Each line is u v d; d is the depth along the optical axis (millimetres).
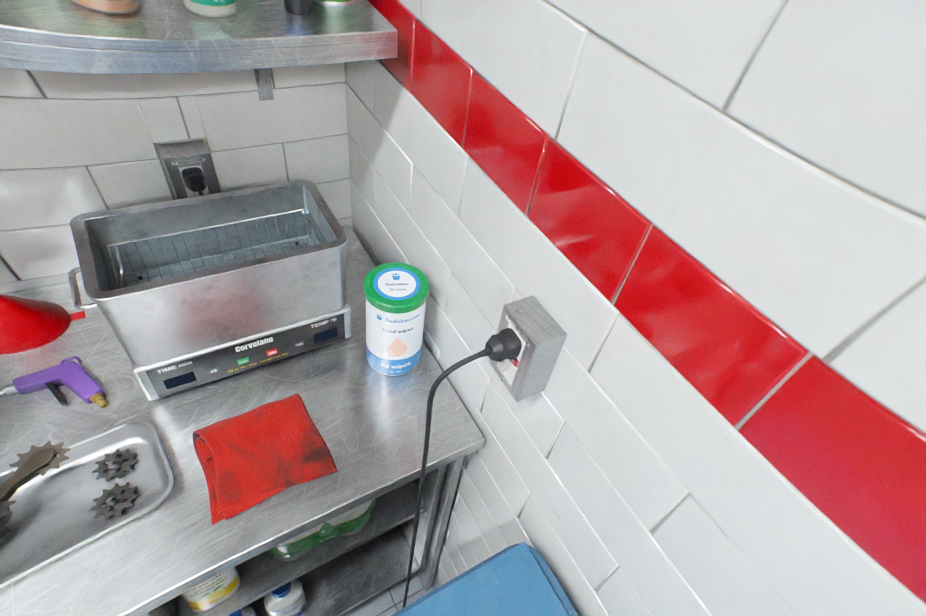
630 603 670
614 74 452
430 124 763
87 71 593
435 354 1018
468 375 906
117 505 759
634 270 494
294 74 958
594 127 487
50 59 578
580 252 553
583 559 741
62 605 696
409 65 768
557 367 654
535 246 620
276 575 1078
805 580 442
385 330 872
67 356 919
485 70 610
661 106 421
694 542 535
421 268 953
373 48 712
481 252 739
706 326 443
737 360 427
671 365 493
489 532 1038
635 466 579
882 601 401
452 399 945
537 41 522
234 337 857
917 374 332
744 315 410
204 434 813
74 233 771
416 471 848
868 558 397
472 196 716
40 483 782
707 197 408
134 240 846
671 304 468
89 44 580
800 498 420
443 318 930
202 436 810
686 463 510
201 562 729
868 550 393
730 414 449
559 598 758
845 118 323
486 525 1041
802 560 438
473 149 680
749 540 475
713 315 434
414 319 868
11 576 688
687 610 578
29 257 971
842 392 367
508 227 659
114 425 845
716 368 447
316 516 783
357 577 1419
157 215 836
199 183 931
